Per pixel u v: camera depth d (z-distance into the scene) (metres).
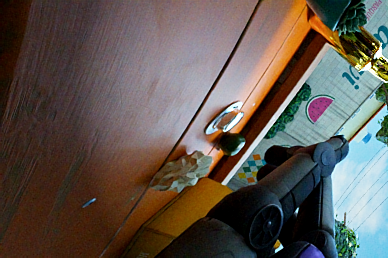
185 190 0.461
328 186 0.154
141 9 0.106
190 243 0.074
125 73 0.124
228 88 0.259
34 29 0.084
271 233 0.088
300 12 0.298
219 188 0.504
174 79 0.161
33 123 0.108
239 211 0.086
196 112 0.237
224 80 0.233
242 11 0.173
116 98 0.132
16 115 0.100
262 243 0.084
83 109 0.121
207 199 0.473
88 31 0.096
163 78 0.151
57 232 0.192
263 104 0.525
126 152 0.182
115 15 0.100
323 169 0.138
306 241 0.105
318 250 0.100
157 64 0.138
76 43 0.096
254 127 0.533
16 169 0.119
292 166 0.120
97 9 0.093
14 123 0.102
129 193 0.247
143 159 0.214
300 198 0.113
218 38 0.170
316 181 0.129
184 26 0.134
